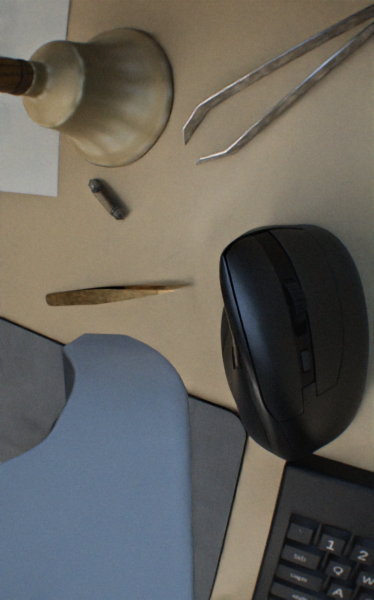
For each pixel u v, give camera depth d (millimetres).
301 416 165
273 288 161
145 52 215
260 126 199
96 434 51
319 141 194
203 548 281
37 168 280
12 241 309
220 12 200
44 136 271
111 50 206
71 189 271
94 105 201
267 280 161
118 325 276
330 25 177
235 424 245
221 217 226
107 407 58
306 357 166
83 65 187
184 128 212
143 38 217
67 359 83
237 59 202
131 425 54
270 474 246
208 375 252
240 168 215
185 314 250
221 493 262
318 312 171
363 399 210
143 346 96
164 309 256
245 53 200
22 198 295
